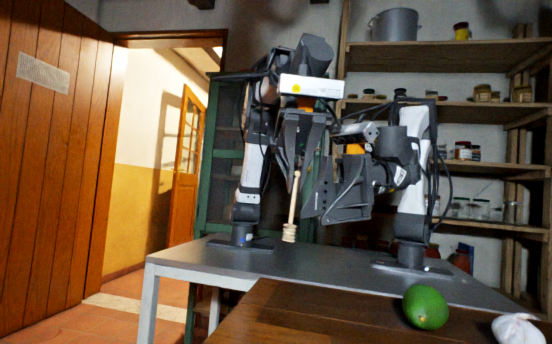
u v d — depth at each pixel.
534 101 1.621
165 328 1.841
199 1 1.972
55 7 1.749
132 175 2.761
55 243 1.854
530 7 1.660
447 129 1.697
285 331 0.361
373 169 0.494
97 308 2.029
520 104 1.322
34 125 1.674
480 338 0.391
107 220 2.329
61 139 1.839
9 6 1.523
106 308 2.040
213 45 2.225
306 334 0.358
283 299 0.467
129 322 1.875
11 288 1.624
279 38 1.942
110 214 2.517
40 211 1.743
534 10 1.655
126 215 2.718
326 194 0.513
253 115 0.756
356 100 1.468
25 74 1.610
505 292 1.508
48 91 1.738
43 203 1.757
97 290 2.278
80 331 1.723
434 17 1.757
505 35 1.674
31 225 1.698
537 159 1.598
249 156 0.788
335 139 0.518
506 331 0.354
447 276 0.710
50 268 1.832
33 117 1.666
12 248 1.611
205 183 1.508
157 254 0.706
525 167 1.300
